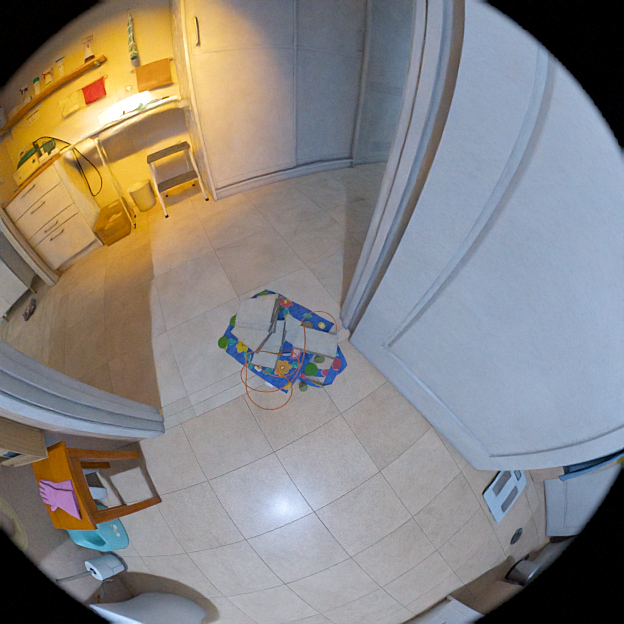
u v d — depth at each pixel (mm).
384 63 985
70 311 1044
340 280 1142
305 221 1401
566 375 196
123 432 515
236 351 934
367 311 716
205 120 1009
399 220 468
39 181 613
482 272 322
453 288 401
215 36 512
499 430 422
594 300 116
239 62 744
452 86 166
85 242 1205
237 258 1227
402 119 299
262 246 1275
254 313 892
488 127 159
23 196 555
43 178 626
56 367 832
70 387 355
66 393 322
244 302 940
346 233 1342
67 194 852
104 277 1188
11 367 173
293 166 1641
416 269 460
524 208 190
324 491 640
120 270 1213
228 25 463
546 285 208
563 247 153
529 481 453
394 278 535
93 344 932
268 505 609
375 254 592
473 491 542
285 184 1682
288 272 1169
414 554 419
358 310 841
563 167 89
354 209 1492
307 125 1384
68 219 981
